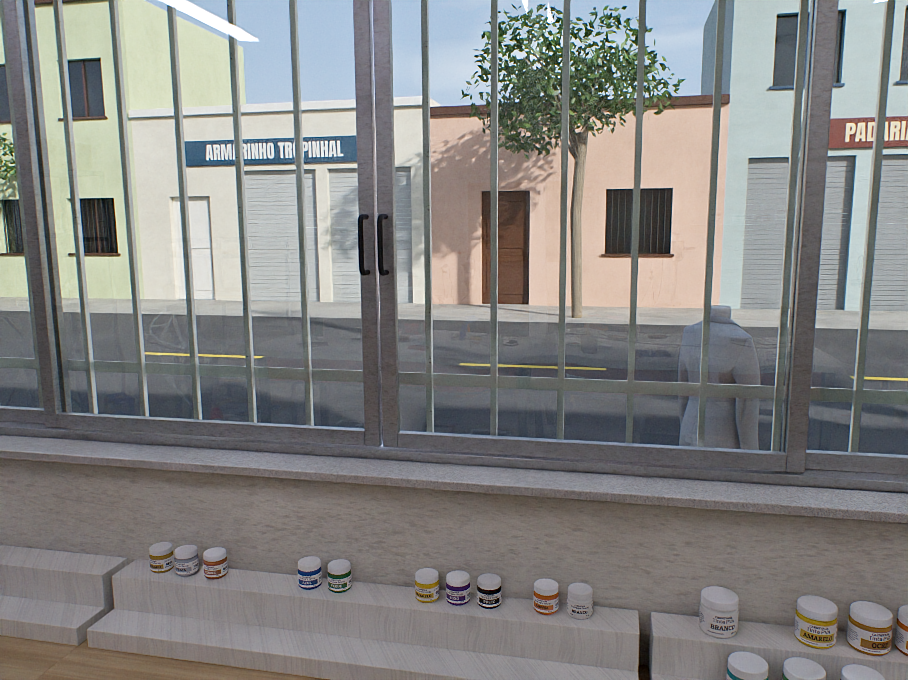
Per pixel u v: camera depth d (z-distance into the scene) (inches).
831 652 43.01
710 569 47.02
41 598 54.80
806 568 45.70
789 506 44.38
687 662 44.73
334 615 49.57
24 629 51.87
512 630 46.91
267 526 53.60
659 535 47.39
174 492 54.87
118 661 49.23
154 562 53.19
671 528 47.15
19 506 58.22
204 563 52.42
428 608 48.28
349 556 52.53
